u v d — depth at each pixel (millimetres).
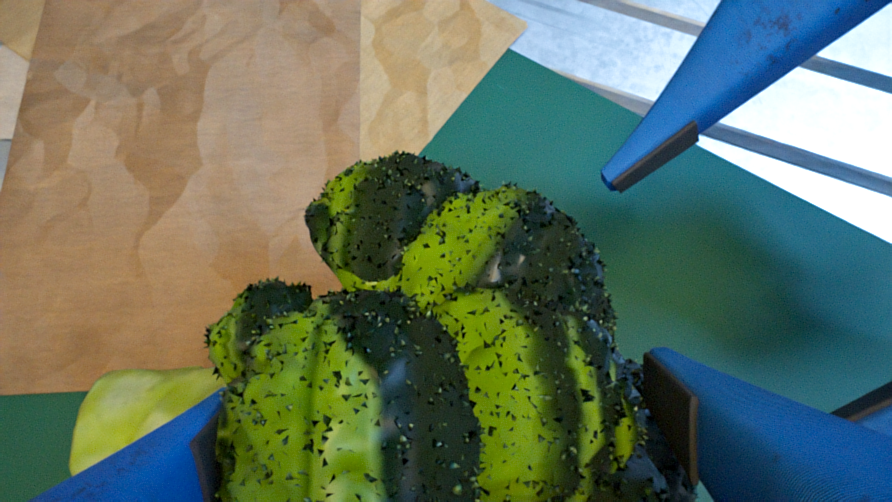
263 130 305
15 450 253
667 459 124
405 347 93
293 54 323
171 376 173
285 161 298
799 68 317
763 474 71
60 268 282
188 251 284
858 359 258
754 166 296
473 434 93
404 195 132
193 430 94
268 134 304
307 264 279
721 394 86
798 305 267
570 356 101
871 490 60
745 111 308
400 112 309
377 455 84
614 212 287
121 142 306
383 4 336
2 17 340
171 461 85
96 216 292
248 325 117
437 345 96
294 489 85
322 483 84
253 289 124
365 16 332
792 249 277
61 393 261
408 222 131
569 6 337
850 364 257
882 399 110
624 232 283
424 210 135
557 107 310
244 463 90
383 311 101
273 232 285
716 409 83
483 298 108
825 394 253
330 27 328
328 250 132
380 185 132
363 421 85
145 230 288
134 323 271
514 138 304
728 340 262
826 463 66
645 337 264
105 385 173
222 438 95
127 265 282
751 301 269
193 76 319
